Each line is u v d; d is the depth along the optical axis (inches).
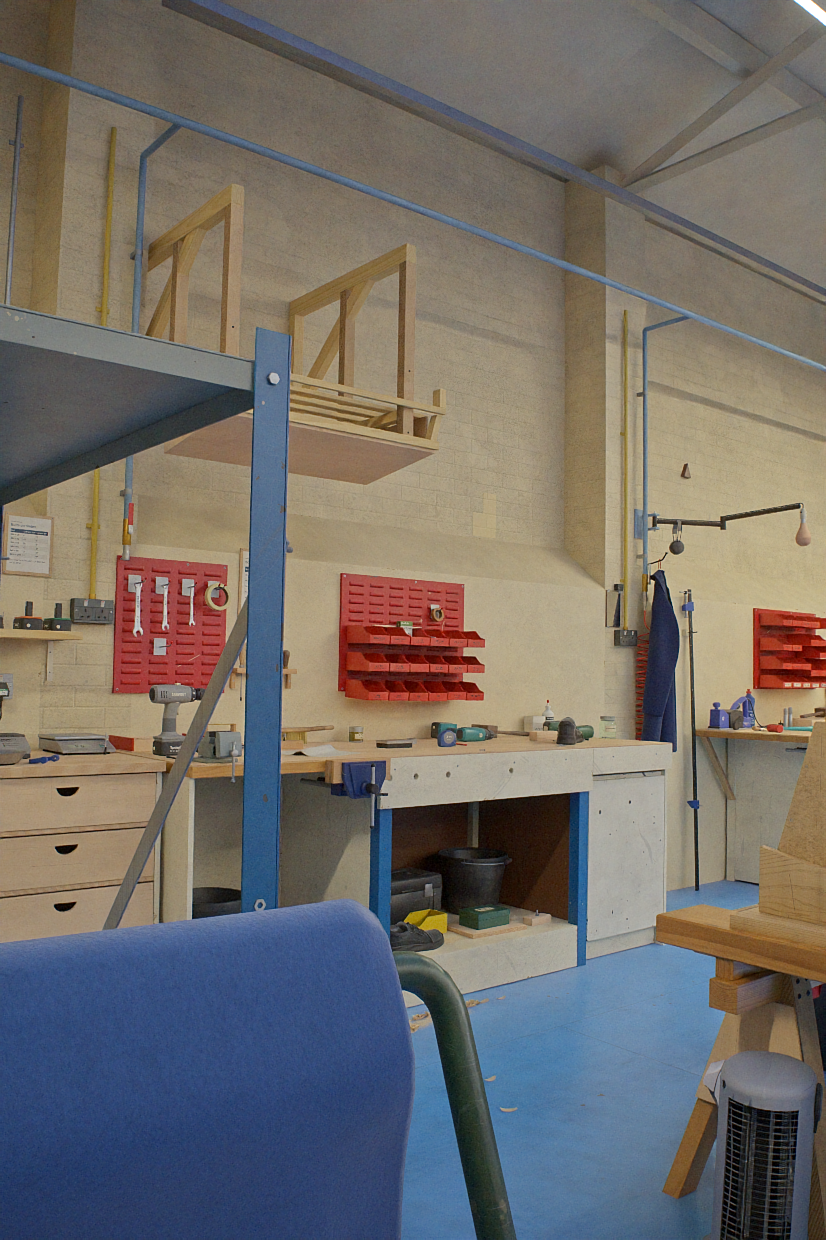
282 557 37.29
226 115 173.87
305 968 24.68
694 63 202.00
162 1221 21.11
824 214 258.67
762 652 248.64
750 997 83.25
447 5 179.26
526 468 217.07
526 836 176.08
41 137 152.93
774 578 275.43
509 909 161.91
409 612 179.77
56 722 140.73
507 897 178.90
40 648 139.67
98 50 147.05
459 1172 94.23
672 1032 133.32
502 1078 117.33
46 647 140.20
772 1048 85.13
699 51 199.07
